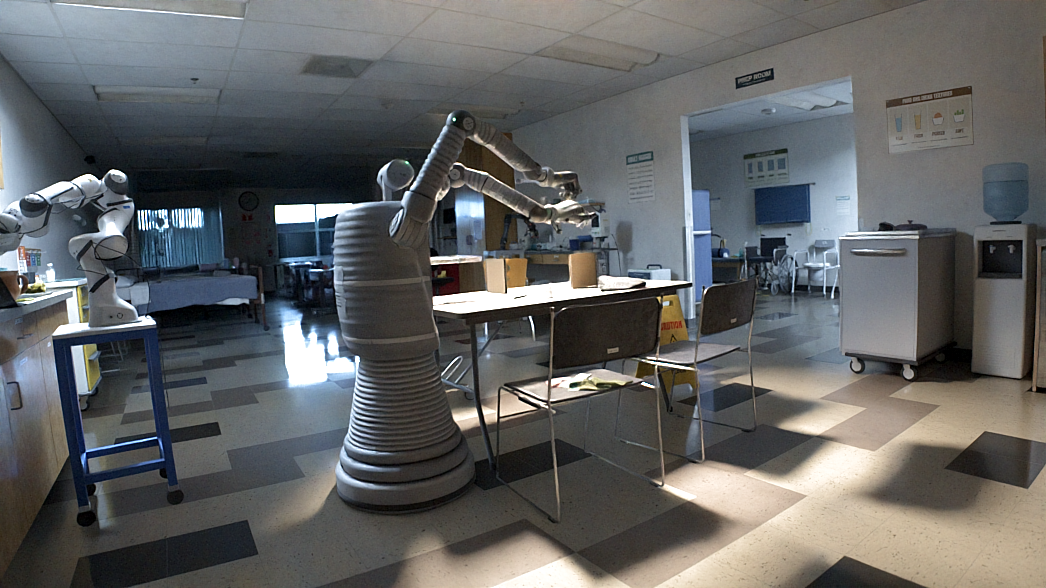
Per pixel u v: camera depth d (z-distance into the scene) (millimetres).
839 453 2372
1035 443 2211
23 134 4149
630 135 6383
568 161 7378
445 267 8968
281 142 8085
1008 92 3280
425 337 2171
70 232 5965
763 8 3901
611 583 1591
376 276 2074
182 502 2191
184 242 12804
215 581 1626
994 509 1731
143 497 2227
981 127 3442
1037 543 1509
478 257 3397
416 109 6738
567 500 2164
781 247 8250
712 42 4684
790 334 5193
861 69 4109
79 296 3517
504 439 2899
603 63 5347
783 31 4382
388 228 2080
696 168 10202
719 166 9764
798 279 8544
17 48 3527
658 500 2107
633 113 6307
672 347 2829
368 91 5770
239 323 8191
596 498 2165
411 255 2124
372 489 2089
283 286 14249
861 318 3536
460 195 8798
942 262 3459
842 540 1681
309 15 3681
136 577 1626
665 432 2853
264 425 3248
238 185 12654
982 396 2905
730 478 2243
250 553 1804
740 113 7712
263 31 3869
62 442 2361
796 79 4599
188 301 6703
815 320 5860
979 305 3284
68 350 2171
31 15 3078
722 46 4789
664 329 3640
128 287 6368
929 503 1834
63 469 2518
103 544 1822
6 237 1813
